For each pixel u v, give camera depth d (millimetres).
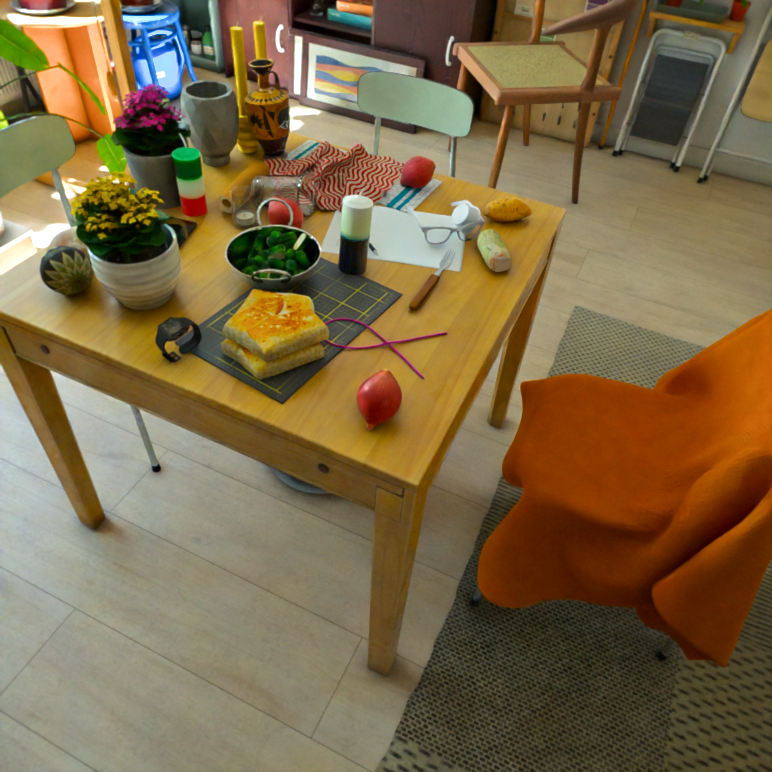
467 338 1178
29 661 1456
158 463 1827
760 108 3015
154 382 1078
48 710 1388
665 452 1359
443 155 3317
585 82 2647
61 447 1458
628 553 1275
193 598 1583
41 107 3258
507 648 1538
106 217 1036
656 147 3415
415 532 1092
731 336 1371
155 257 1157
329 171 1555
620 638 1572
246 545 1692
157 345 1060
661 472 1327
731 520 1125
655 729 1431
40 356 1207
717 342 1414
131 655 1479
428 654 1522
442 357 1138
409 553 1114
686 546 1157
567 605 1623
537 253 1386
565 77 2759
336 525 1751
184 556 1660
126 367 1086
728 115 3082
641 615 1395
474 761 1364
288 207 1286
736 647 1574
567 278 2623
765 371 1217
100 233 1051
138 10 3138
